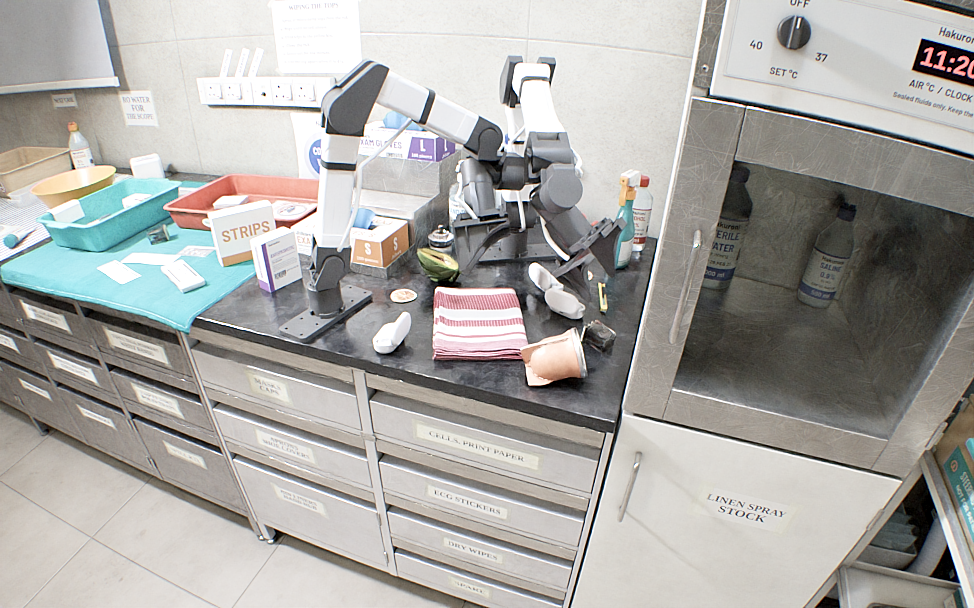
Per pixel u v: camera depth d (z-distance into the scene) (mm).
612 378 880
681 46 1097
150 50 1506
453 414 959
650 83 1168
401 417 974
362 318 992
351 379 959
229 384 1103
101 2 1445
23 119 1871
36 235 1304
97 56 1509
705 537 903
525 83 896
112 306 1027
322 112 803
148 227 1329
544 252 1240
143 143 1744
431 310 1026
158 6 1403
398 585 1449
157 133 1698
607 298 1098
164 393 1228
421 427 972
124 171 1795
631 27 1107
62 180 1453
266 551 1502
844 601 992
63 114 1783
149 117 1666
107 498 1594
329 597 1402
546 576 1129
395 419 983
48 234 1309
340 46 1335
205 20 1393
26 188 1586
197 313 983
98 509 1554
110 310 1109
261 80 1432
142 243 1249
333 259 899
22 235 1265
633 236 1190
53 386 1474
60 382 1482
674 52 1110
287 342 928
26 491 1574
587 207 1401
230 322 965
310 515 1317
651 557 980
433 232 1195
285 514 1365
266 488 1317
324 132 805
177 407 1243
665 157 1258
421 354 908
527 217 1133
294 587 1416
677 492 862
